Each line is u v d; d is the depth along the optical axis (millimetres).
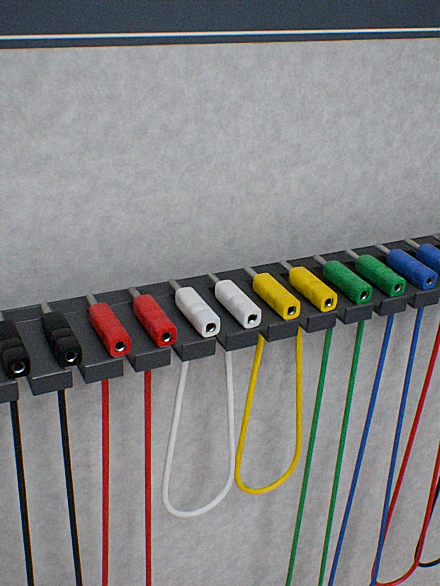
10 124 305
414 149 416
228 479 419
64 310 345
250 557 523
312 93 367
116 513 440
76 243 345
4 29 287
